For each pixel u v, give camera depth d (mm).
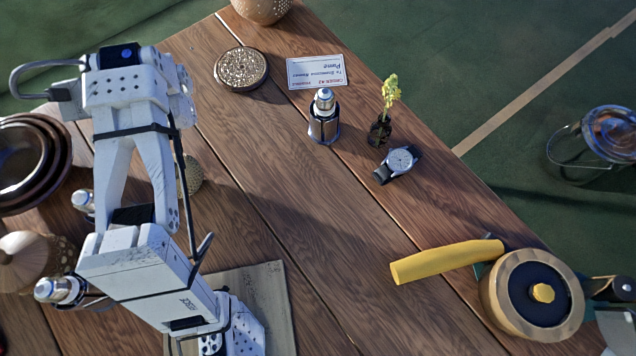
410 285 457
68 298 374
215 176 511
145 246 216
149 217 240
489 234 457
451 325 439
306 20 623
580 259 1255
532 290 400
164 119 278
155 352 425
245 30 614
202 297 283
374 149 530
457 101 1499
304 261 467
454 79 1542
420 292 454
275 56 593
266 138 535
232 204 495
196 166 476
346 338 433
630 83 1543
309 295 451
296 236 479
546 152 1343
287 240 477
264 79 566
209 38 606
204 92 565
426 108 1485
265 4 548
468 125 1456
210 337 355
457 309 446
